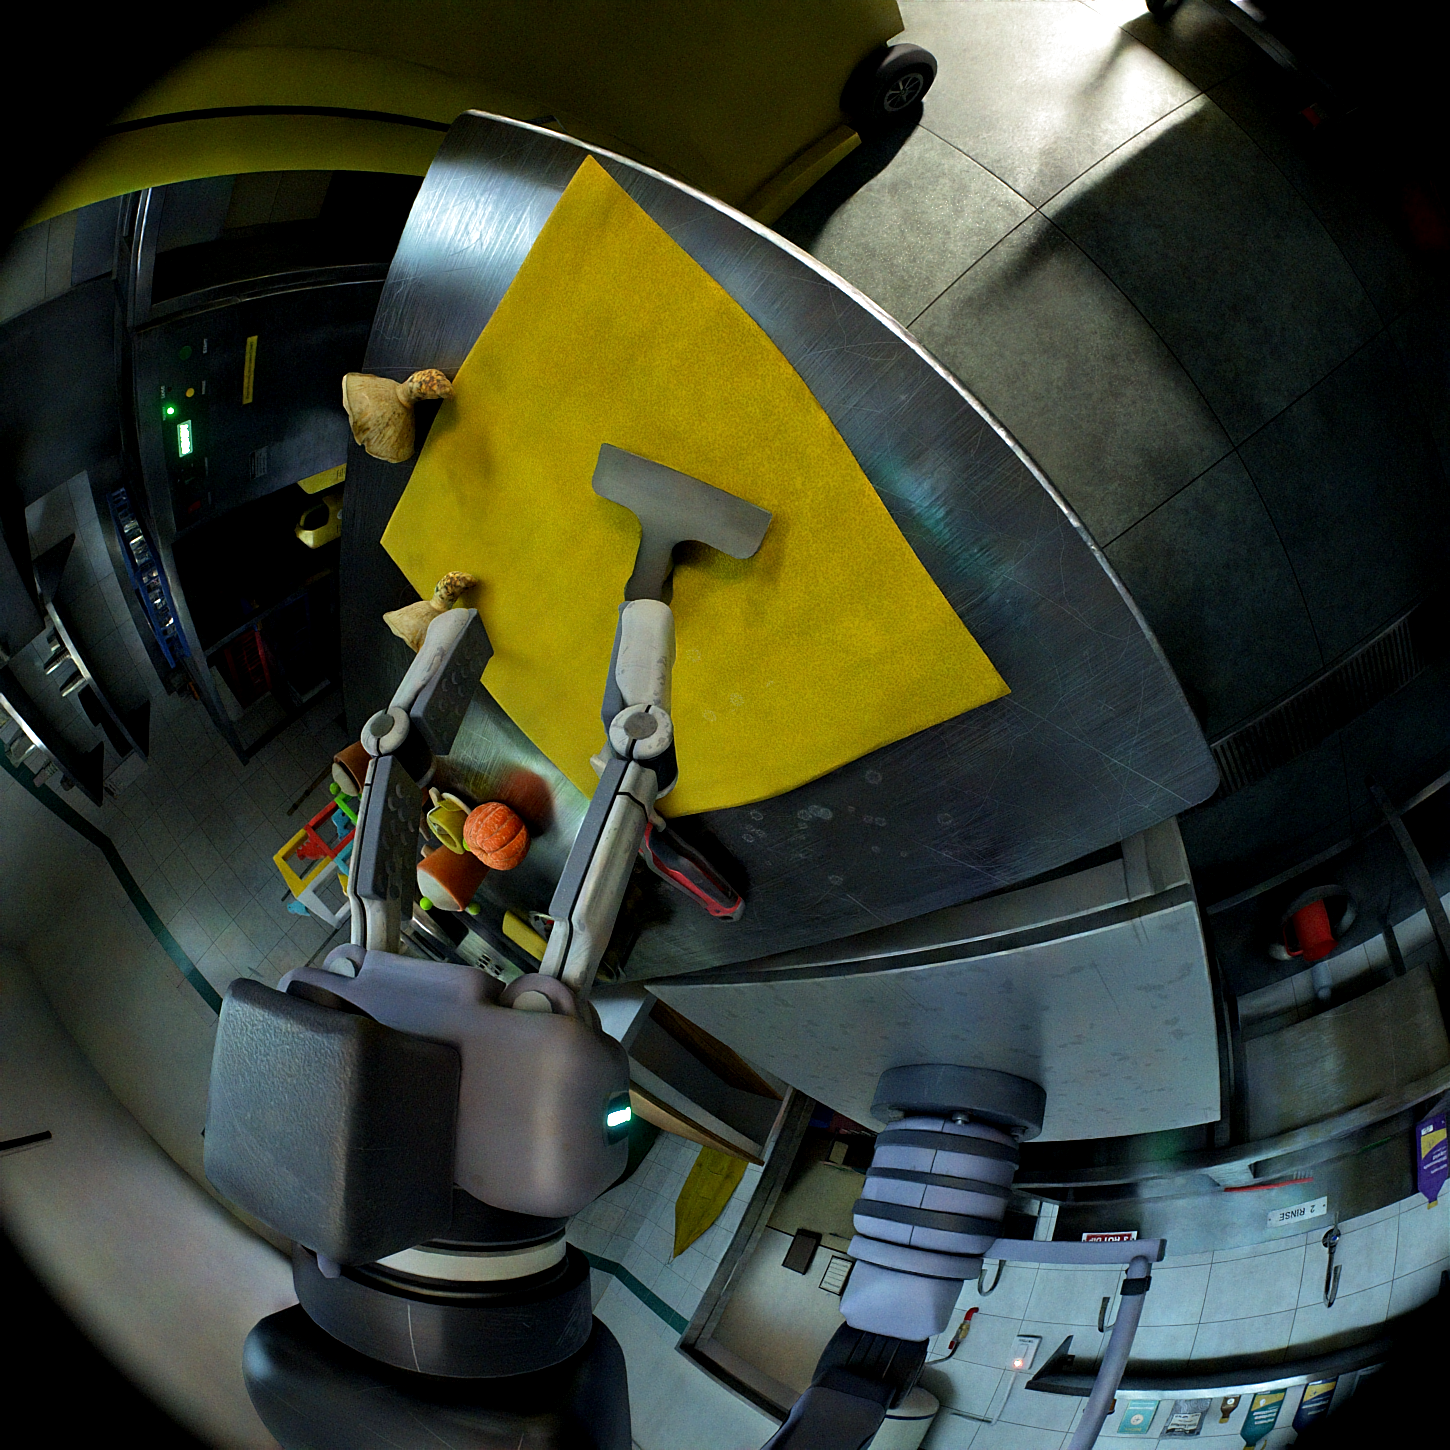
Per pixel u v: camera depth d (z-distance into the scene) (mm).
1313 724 698
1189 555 699
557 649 273
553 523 221
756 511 177
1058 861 225
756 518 179
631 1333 1443
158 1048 1092
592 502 207
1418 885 387
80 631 767
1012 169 402
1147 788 181
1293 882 757
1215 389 492
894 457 152
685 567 211
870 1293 273
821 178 534
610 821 80
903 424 144
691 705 258
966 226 517
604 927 74
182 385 451
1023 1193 895
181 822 1735
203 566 1338
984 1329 750
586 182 110
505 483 216
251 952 1775
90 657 872
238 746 1574
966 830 238
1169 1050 286
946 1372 659
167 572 763
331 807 580
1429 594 361
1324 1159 358
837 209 572
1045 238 474
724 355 148
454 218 127
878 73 268
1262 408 455
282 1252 917
